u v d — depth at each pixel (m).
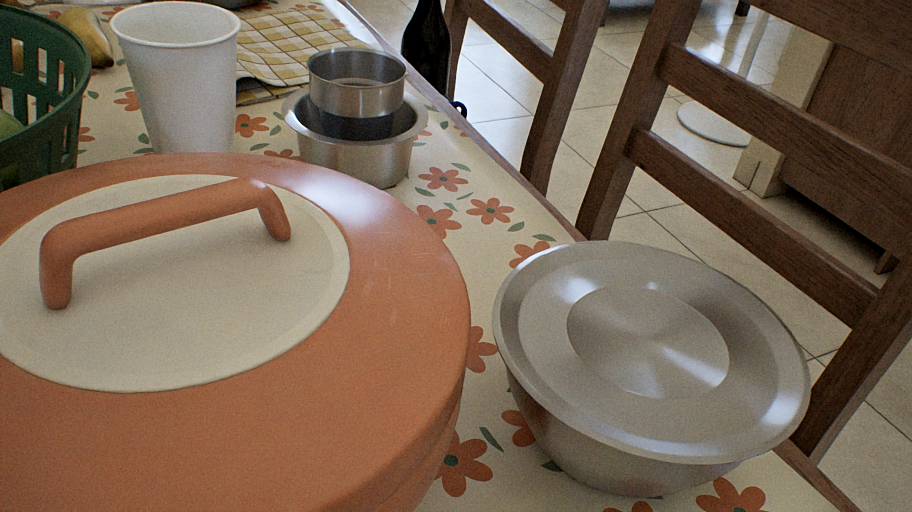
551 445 0.299
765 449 0.270
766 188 2.061
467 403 0.356
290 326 0.234
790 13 0.709
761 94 0.748
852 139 0.682
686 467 0.276
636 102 0.886
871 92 1.750
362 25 0.748
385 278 0.266
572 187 2.012
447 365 0.246
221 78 0.470
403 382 0.234
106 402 0.203
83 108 0.545
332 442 0.212
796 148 0.722
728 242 1.879
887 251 1.800
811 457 0.754
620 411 0.282
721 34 3.240
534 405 0.294
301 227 0.278
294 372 0.222
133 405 0.204
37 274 0.241
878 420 1.427
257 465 0.201
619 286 0.344
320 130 0.531
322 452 0.209
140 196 0.283
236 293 0.244
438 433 0.242
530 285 0.337
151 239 0.262
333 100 0.458
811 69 1.860
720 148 2.315
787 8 0.711
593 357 0.304
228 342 0.226
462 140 0.573
